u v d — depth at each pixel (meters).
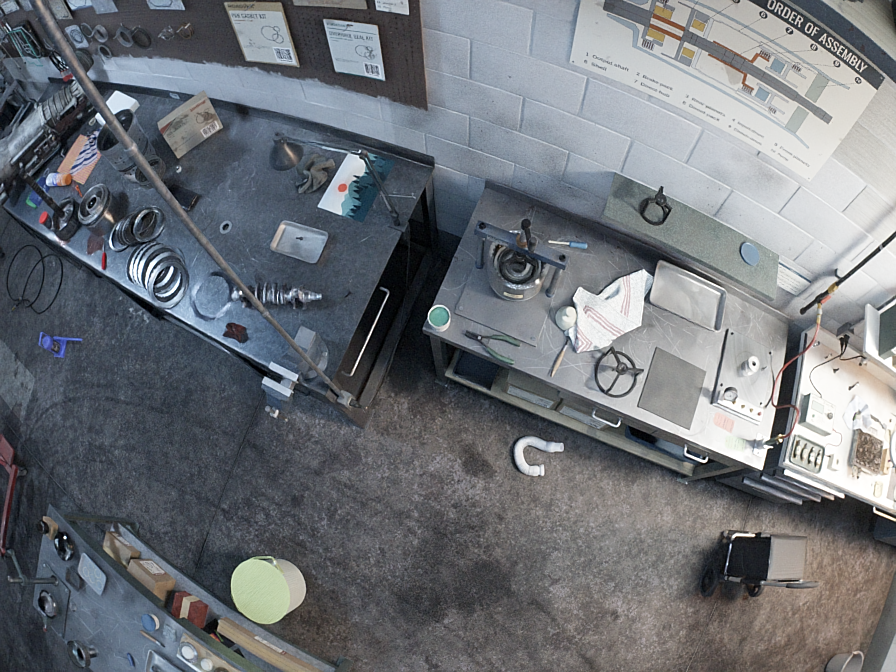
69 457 2.857
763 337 2.132
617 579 2.667
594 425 2.682
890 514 2.389
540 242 2.057
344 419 2.960
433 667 2.534
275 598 2.319
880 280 1.514
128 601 1.790
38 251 3.351
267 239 2.295
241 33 1.813
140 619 1.767
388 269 2.605
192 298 2.216
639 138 1.673
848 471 1.902
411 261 3.237
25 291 3.260
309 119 2.406
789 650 2.410
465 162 2.269
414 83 1.856
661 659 2.494
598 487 2.829
